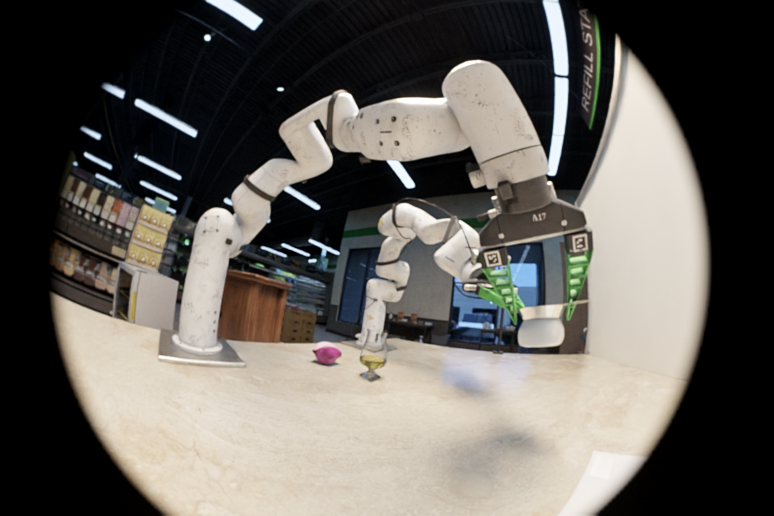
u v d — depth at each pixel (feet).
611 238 1.632
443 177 18.178
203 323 0.938
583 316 4.759
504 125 0.402
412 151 0.602
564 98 4.519
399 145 0.594
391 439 0.645
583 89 1.983
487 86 0.364
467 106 0.441
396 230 2.607
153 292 2.592
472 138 0.512
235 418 0.504
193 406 0.426
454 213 16.631
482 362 2.330
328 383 1.208
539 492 0.176
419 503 0.272
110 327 0.392
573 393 0.839
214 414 0.458
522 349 10.076
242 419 0.520
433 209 17.857
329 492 0.295
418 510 0.242
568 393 0.870
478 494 0.270
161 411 0.274
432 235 2.079
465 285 1.265
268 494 0.216
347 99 1.012
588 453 0.215
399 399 1.109
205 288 0.972
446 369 1.961
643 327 0.757
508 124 0.395
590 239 0.418
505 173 0.475
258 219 1.411
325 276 27.799
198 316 0.914
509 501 0.195
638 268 0.981
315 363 1.599
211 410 0.471
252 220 1.370
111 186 4.535
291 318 11.648
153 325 2.513
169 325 3.071
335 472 0.393
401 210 2.225
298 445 0.492
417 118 0.513
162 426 0.218
